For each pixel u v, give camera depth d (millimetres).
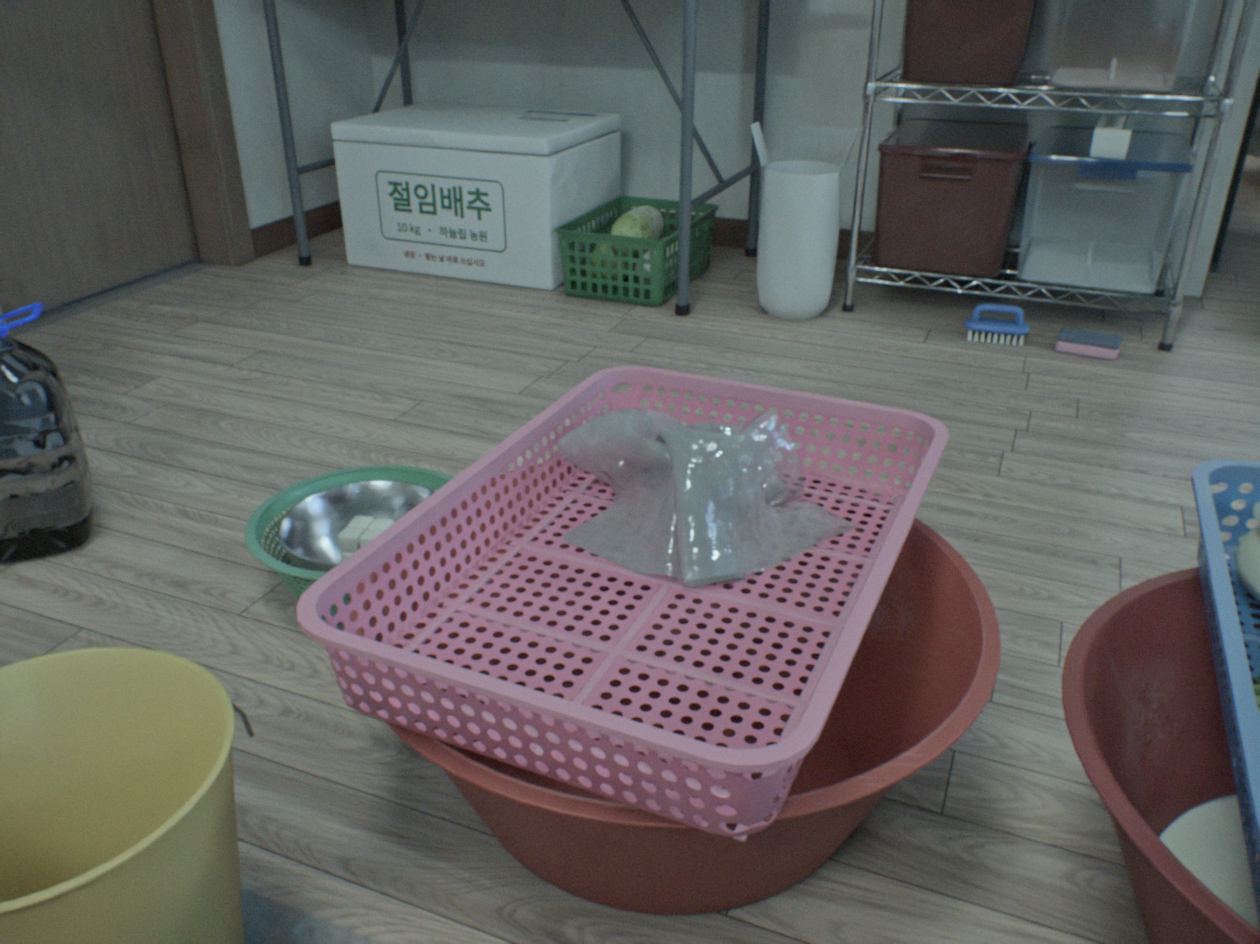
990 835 914
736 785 615
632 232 2270
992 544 1357
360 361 1954
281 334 2089
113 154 2288
